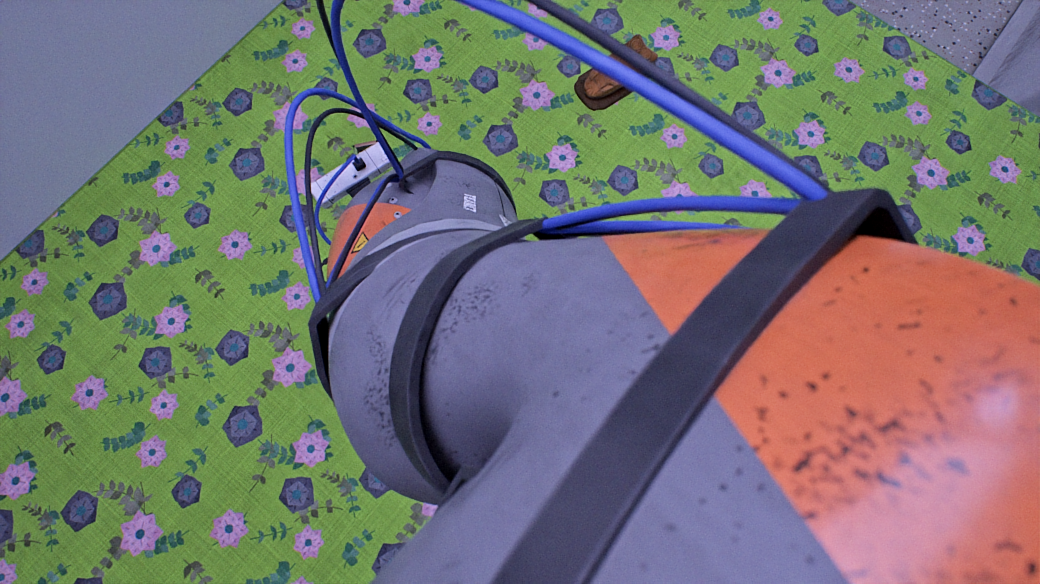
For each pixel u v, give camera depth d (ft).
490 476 0.348
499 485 0.325
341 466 2.467
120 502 2.428
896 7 6.020
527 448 0.337
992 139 2.869
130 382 2.555
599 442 0.289
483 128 2.877
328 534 2.398
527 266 0.568
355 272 0.832
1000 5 6.029
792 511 0.221
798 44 3.005
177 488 2.443
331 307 0.829
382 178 1.418
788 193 2.792
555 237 0.770
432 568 0.307
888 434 0.231
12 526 2.403
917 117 2.899
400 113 2.897
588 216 0.626
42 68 2.298
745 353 0.295
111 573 2.359
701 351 0.303
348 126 2.878
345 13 3.047
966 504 0.204
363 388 0.705
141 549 2.382
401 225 0.937
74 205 2.767
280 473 2.459
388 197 1.340
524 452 0.336
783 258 0.342
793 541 0.214
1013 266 2.701
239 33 2.975
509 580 0.255
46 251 2.708
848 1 3.074
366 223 1.309
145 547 2.384
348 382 0.738
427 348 0.622
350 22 3.032
